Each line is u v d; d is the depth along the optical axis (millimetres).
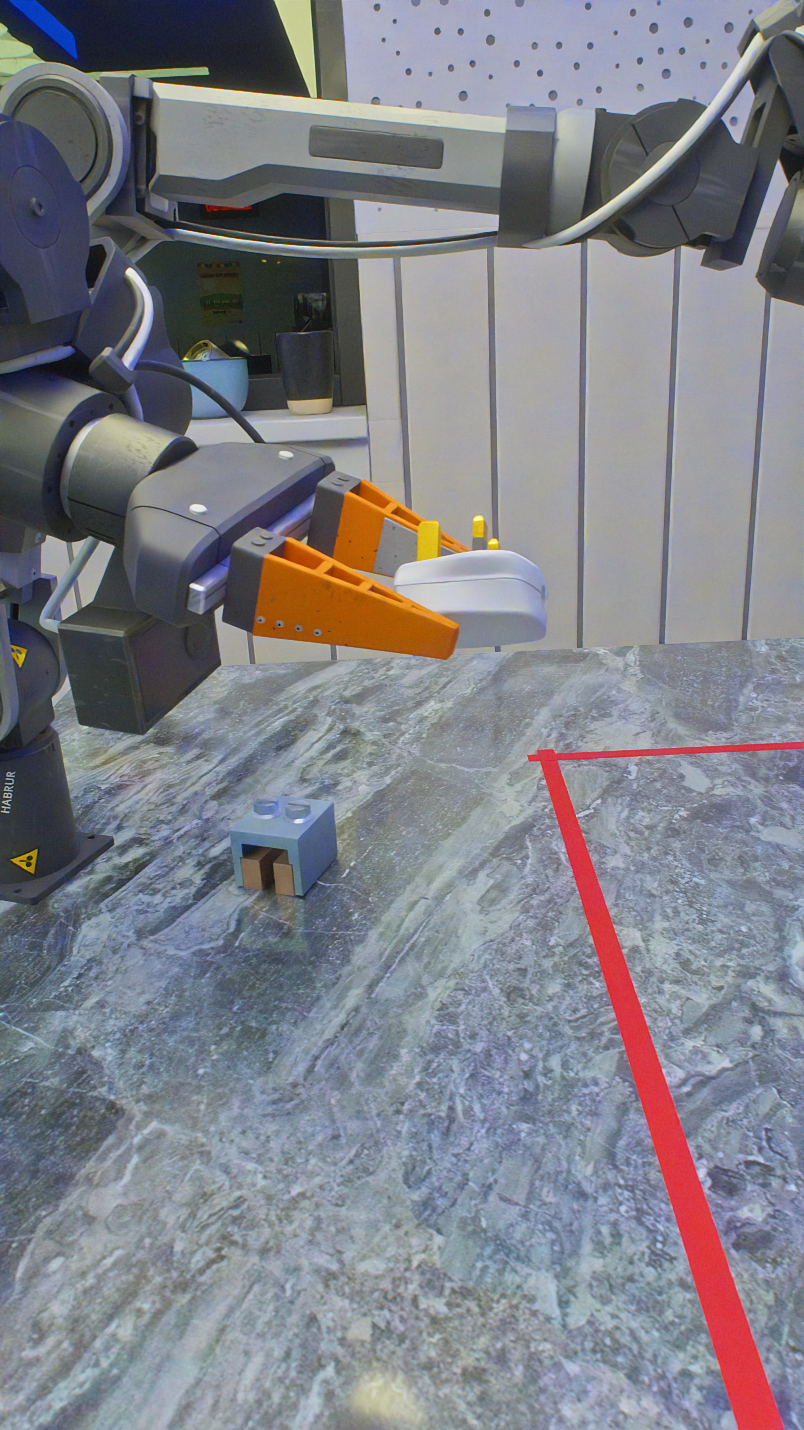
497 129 453
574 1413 295
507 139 451
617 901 559
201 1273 347
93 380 398
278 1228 363
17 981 515
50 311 357
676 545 1373
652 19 1163
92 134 448
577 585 1396
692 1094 416
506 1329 321
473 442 1324
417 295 1261
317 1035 463
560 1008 473
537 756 756
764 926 529
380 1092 426
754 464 1341
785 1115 402
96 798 724
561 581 1389
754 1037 447
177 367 414
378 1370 311
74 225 365
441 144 455
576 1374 306
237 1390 307
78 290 370
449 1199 371
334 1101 422
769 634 1417
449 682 931
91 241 400
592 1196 369
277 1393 305
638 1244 349
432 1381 307
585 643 1420
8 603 605
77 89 442
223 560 341
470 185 461
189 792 726
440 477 1339
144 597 331
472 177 459
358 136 457
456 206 485
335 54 1359
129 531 339
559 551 1374
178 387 443
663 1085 421
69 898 592
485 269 1252
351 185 468
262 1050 455
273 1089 431
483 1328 322
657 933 528
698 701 851
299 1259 350
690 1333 317
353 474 1333
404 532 383
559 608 1402
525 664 971
